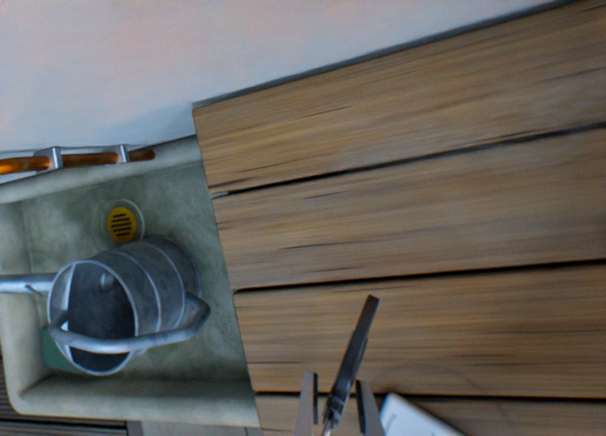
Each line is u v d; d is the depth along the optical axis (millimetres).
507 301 343
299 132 419
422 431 354
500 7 335
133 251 771
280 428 414
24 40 219
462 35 365
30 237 1020
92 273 817
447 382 358
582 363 322
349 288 393
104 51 258
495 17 363
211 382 791
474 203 356
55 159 585
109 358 733
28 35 214
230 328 800
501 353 343
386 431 366
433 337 364
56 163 584
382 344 380
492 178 351
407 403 363
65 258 973
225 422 719
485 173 353
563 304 328
